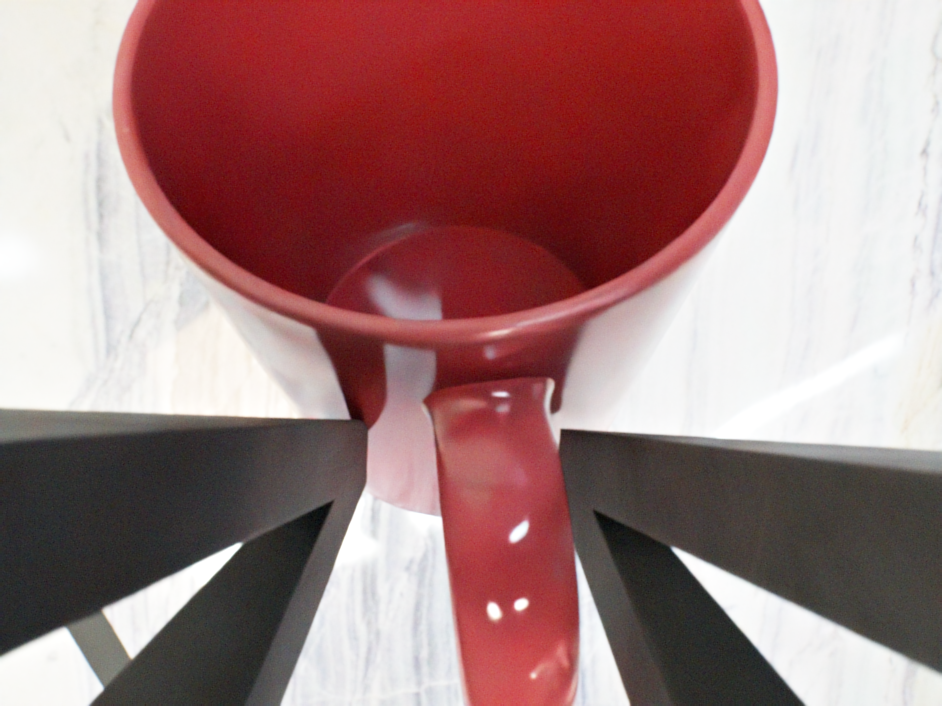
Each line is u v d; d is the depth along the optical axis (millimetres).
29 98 200
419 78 137
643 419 239
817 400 246
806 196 235
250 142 120
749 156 76
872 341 246
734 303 237
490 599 72
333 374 81
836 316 243
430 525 234
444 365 73
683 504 60
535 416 79
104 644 226
